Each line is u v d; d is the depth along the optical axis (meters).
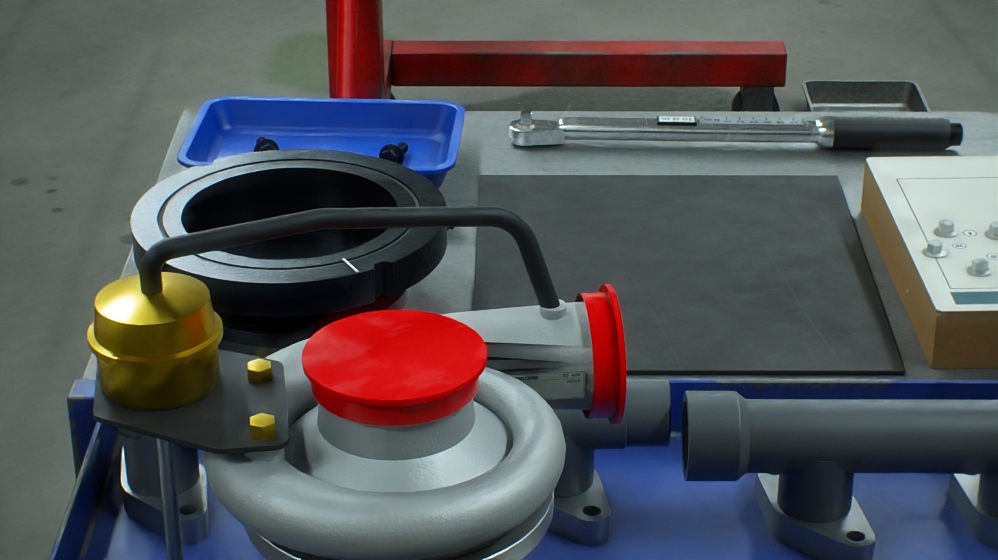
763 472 1.216
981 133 1.797
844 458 1.202
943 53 4.352
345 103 1.785
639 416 1.225
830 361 1.426
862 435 1.199
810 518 1.221
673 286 1.527
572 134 1.764
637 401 1.226
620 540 1.238
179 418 0.960
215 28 4.492
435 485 0.950
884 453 1.200
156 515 1.239
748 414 1.204
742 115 1.834
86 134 3.963
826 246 1.588
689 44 3.906
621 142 1.780
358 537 0.913
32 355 3.182
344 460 0.956
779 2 4.642
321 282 1.402
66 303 3.337
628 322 1.477
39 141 3.933
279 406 0.970
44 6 4.621
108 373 0.964
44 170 3.811
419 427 0.948
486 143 1.778
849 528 1.217
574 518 1.229
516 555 0.961
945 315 1.405
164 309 0.955
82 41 4.420
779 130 1.755
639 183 1.693
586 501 1.243
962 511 1.259
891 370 1.415
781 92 4.155
